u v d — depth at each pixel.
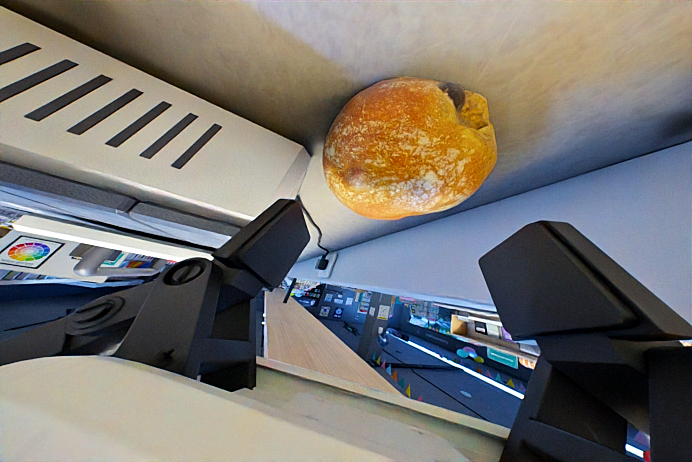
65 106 0.073
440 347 6.994
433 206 0.095
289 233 0.065
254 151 0.101
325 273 0.434
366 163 0.079
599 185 0.097
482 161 0.079
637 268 0.076
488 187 0.134
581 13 0.054
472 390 3.605
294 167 0.111
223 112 0.100
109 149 0.075
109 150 0.074
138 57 0.092
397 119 0.067
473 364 5.524
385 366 3.785
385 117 0.068
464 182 0.083
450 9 0.058
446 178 0.079
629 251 0.079
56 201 0.071
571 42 0.060
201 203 0.084
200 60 0.088
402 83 0.068
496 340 1.585
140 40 0.084
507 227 0.129
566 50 0.062
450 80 0.076
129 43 0.087
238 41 0.077
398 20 0.063
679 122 0.075
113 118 0.078
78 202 0.067
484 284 0.124
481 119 0.079
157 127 0.084
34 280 3.081
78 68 0.078
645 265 0.075
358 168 0.082
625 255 0.080
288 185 0.109
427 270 0.174
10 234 1.752
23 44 0.072
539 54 0.064
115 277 4.747
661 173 0.082
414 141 0.069
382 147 0.072
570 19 0.056
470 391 3.540
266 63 0.084
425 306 5.690
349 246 0.401
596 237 0.090
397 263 0.220
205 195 0.085
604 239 0.087
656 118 0.075
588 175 0.103
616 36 0.057
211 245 0.124
